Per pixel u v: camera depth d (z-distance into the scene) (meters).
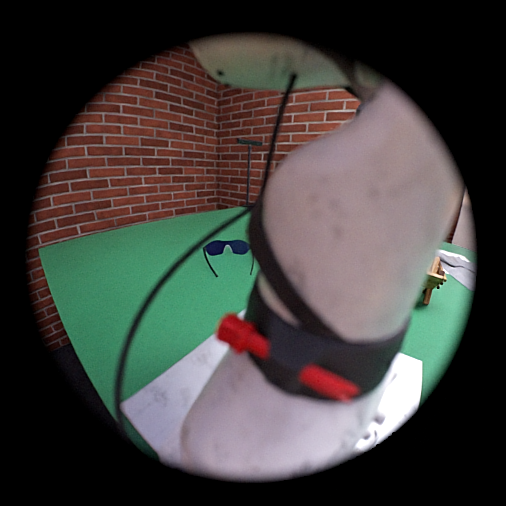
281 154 1.350
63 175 0.891
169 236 0.711
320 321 0.100
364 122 0.068
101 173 1.051
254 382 0.118
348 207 0.077
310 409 0.101
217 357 0.245
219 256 0.570
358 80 0.098
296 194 0.090
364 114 0.069
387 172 0.067
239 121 1.465
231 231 0.810
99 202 1.091
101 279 0.418
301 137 1.231
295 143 1.267
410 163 0.063
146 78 1.040
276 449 0.094
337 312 0.095
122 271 0.458
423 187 0.066
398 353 0.107
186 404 0.187
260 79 0.118
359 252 0.082
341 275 0.088
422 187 0.066
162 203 1.431
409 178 0.065
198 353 0.248
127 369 0.230
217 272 0.481
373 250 0.080
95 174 1.026
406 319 0.116
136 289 0.394
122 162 1.126
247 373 0.124
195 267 0.499
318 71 0.098
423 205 0.069
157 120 1.205
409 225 0.073
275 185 0.103
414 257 0.080
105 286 0.394
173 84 1.192
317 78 0.106
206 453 0.102
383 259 0.080
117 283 0.409
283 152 1.337
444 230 0.079
